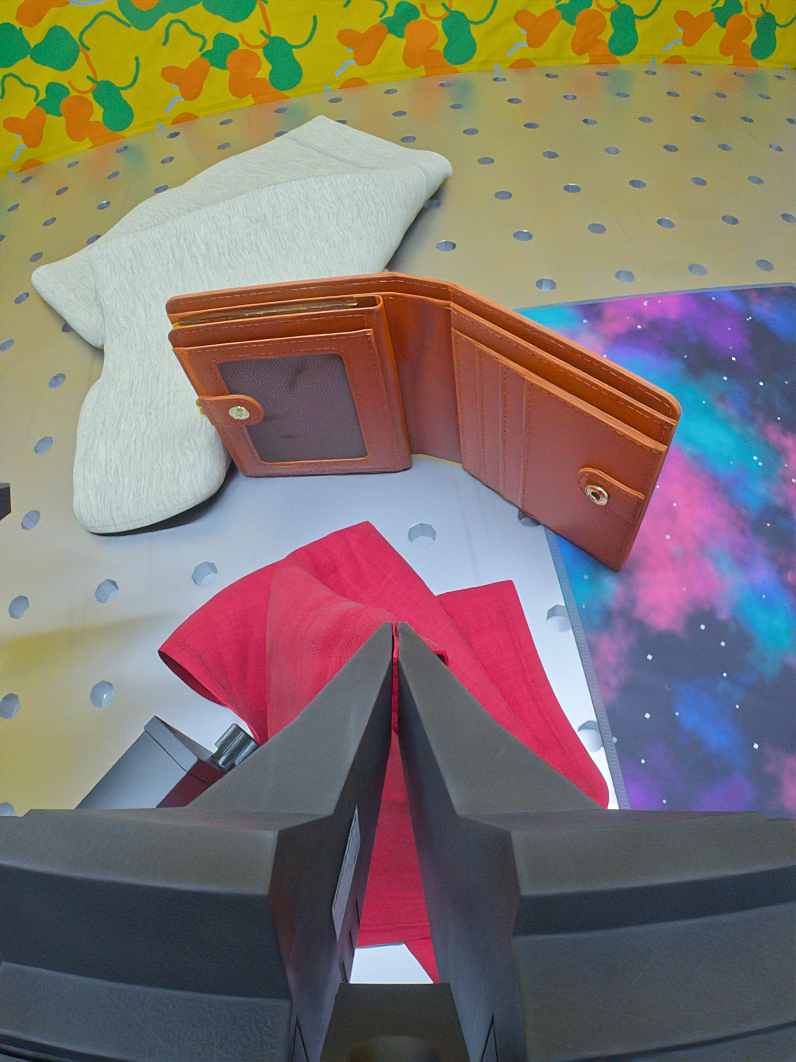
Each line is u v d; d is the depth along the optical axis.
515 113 0.498
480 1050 0.060
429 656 0.109
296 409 0.281
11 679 0.284
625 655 0.267
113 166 0.516
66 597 0.303
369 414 0.281
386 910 0.210
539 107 0.502
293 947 0.054
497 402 0.251
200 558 0.308
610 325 0.359
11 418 0.368
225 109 0.544
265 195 0.352
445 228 0.417
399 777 0.148
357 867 0.088
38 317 0.415
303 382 0.265
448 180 0.448
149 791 0.178
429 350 0.254
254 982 0.050
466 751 0.082
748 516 0.293
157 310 0.351
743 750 0.242
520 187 0.438
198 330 0.240
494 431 0.269
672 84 0.524
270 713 0.210
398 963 0.218
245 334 0.242
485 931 0.059
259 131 0.515
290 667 0.183
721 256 0.389
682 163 0.448
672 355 0.345
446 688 0.099
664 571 0.283
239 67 0.511
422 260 0.401
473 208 0.427
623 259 0.391
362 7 0.481
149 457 0.310
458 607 0.281
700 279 0.379
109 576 0.307
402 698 0.107
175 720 0.270
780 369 0.336
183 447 0.303
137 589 0.302
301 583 0.211
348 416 0.285
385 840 0.183
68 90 0.489
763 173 0.440
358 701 0.094
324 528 0.310
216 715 0.270
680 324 0.357
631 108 0.497
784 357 0.340
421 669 0.105
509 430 0.259
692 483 0.304
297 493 0.321
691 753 0.244
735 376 0.335
